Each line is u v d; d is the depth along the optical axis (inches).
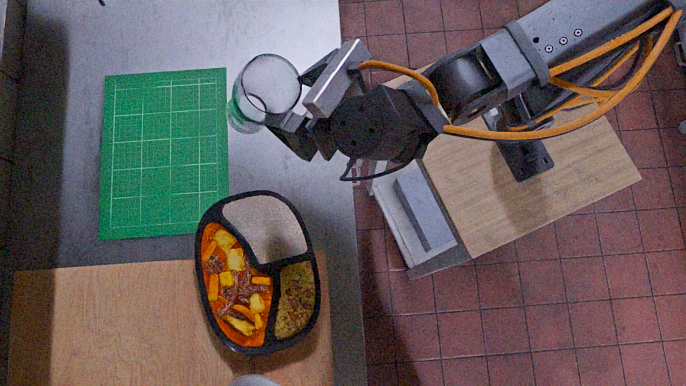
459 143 32.95
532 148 32.47
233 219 28.85
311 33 33.21
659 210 64.72
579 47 17.28
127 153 31.21
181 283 29.47
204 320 28.99
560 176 32.46
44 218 30.36
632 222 64.35
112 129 31.57
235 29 33.27
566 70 17.32
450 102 18.40
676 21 15.78
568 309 61.86
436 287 62.44
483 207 31.98
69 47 32.96
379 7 71.31
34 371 28.32
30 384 28.16
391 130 16.50
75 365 28.40
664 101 68.17
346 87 19.00
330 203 30.61
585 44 17.24
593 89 17.76
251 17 33.48
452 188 32.26
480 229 31.66
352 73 18.79
